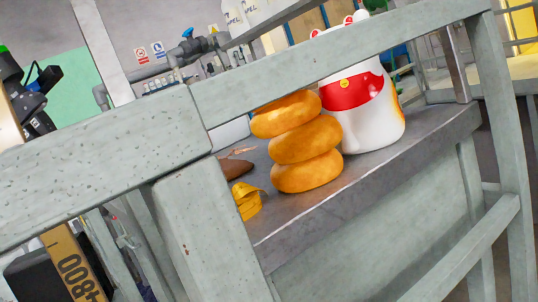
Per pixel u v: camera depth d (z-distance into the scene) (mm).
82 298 240
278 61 340
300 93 471
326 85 521
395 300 525
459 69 558
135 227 307
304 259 447
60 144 168
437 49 5946
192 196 198
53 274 2200
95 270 2420
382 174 472
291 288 440
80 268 238
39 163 164
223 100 315
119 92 317
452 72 568
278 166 493
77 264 237
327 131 446
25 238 163
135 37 6299
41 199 165
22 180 161
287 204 457
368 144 517
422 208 546
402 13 415
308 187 468
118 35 6169
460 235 596
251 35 841
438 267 500
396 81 6395
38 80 757
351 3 4410
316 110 470
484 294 640
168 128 191
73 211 171
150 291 2504
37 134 724
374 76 497
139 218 286
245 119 1024
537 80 3564
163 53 6527
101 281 2439
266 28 815
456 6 469
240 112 323
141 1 6323
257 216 456
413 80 5911
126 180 182
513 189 581
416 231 541
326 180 465
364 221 491
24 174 161
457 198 587
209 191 203
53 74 739
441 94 4717
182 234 196
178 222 195
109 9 6083
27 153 162
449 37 547
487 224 541
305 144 446
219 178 205
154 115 188
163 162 190
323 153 471
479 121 574
